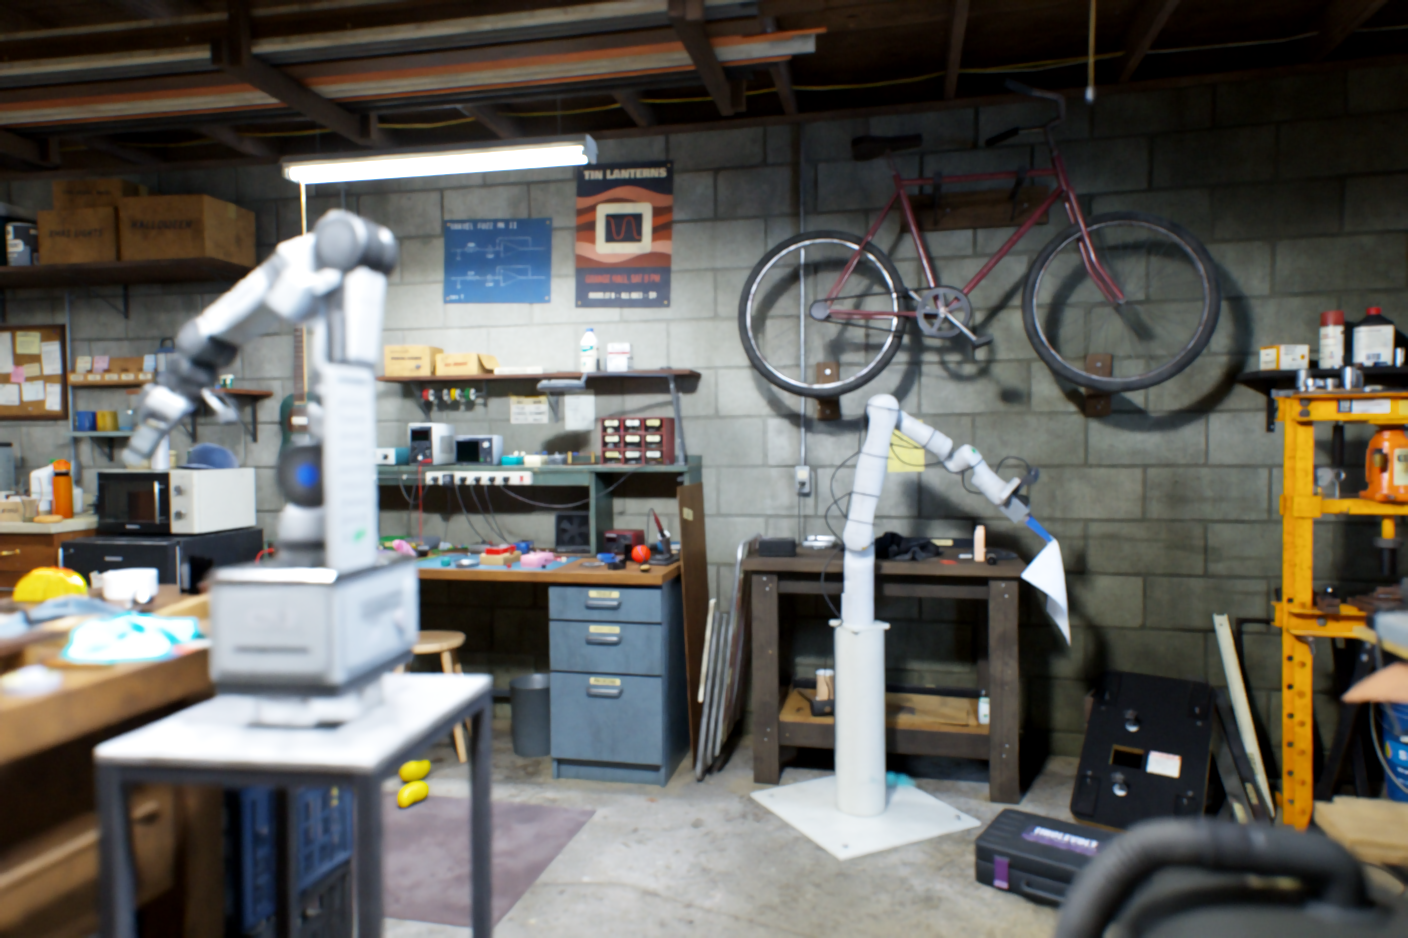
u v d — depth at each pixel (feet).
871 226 11.817
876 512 11.922
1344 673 10.423
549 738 11.667
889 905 7.906
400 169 11.034
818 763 11.286
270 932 5.985
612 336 12.626
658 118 12.901
